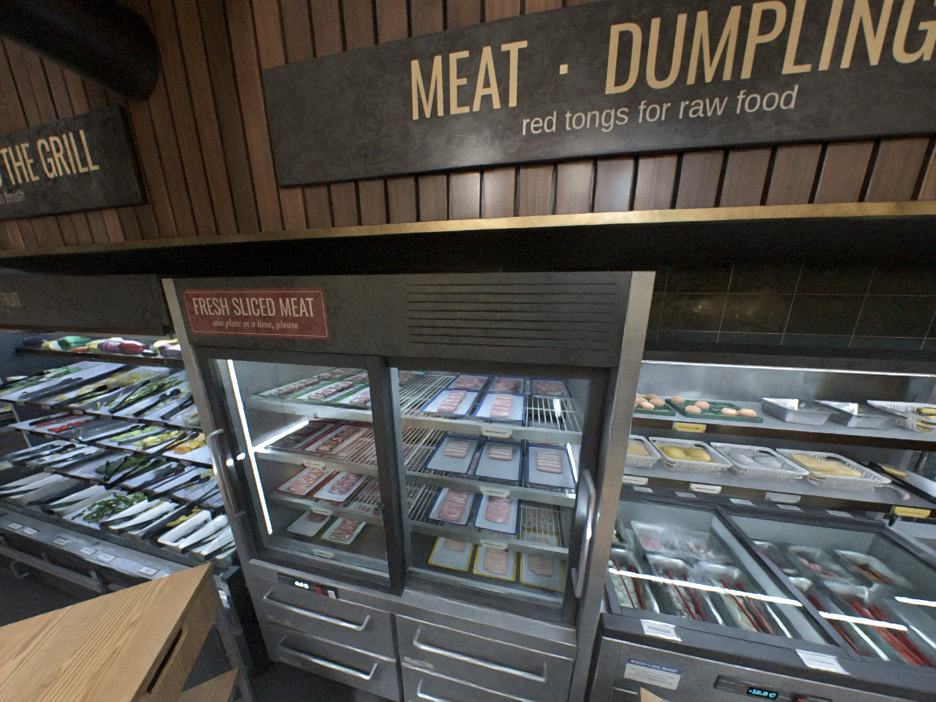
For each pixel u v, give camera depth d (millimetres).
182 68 773
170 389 1535
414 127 665
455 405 911
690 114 549
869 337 1149
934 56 456
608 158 613
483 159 650
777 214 568
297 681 1208
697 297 1252
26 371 1750
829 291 1141
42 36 619
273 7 681
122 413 1343
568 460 982
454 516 997
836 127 507
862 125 498
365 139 695
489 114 625
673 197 622
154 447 1486
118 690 562
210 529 1424
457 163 664
